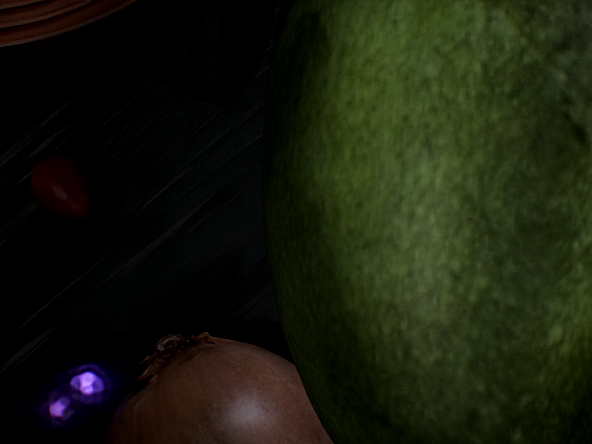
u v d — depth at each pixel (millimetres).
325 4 155
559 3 145
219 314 386
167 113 394
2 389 404
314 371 153
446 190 143
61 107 403
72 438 354
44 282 401
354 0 152
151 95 395
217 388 316
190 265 389
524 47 144
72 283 399
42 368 359
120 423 324
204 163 390
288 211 155
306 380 157
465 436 142
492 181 142
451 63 144
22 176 405
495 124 143
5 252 406
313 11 157
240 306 384
